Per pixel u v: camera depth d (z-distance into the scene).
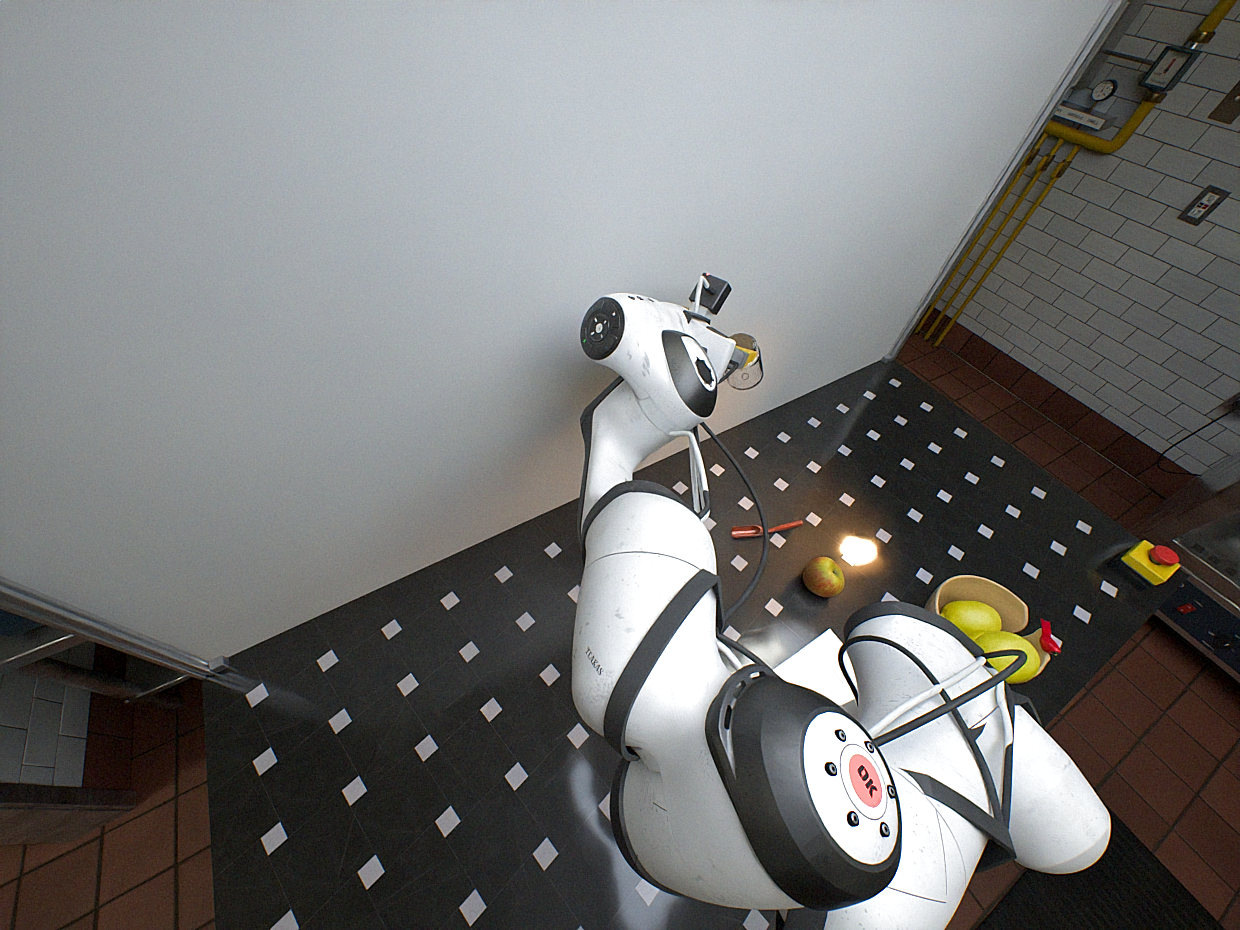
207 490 0.569
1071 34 0.804
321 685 0.787
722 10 0.489
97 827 1.222
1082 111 1.820
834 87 0.629
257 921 0.616
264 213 0.412
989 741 0.438
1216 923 1.224
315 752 0.730
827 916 0.292
